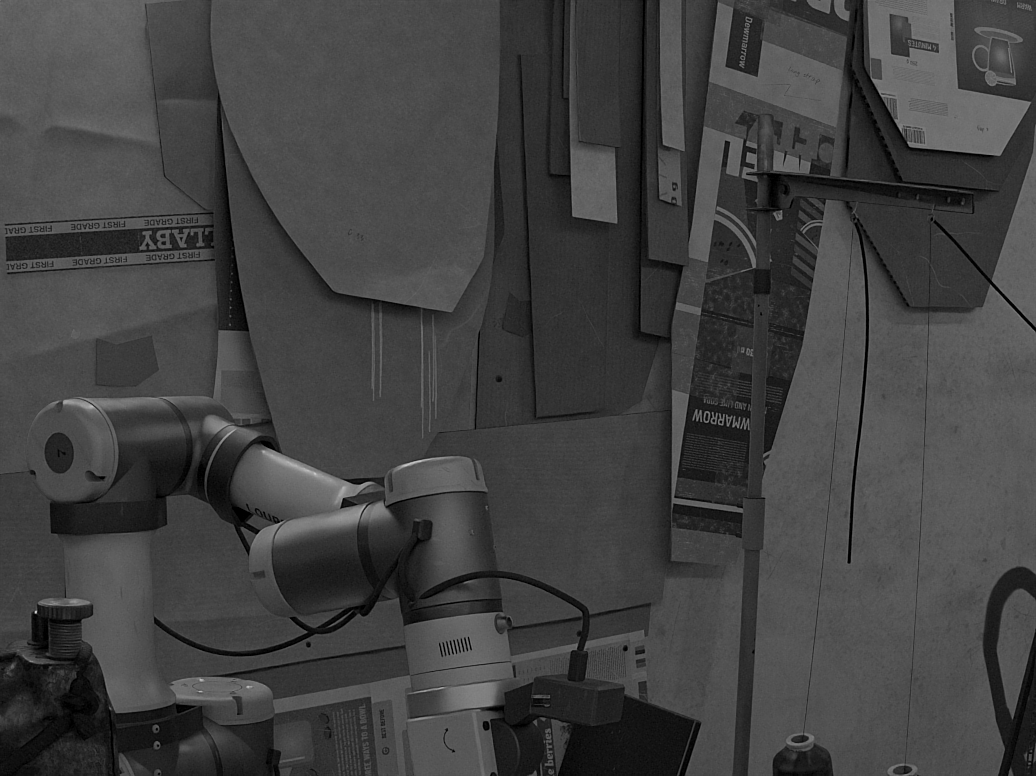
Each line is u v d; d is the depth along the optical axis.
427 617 0.971
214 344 1.859
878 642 2.369
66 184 1.771
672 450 2.121
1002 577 2.491
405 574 0.984
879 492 2.359
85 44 1.774
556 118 2.053
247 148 1.835
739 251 2.169
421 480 0.986
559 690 0.937
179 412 1.184
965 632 2.457
